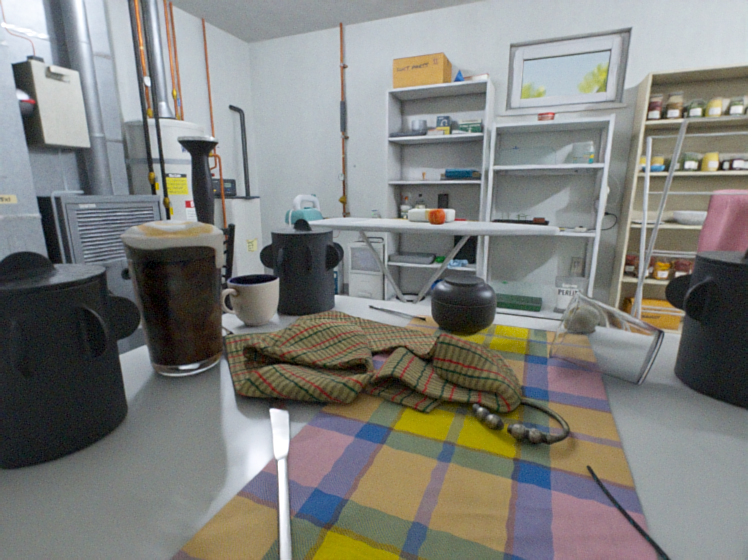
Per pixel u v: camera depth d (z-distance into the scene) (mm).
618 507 215
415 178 3453
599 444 272
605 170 2566
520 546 194
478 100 3124
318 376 335
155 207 2284
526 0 2866
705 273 335
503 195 3205
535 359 409
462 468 249
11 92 1668
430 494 227
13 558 190
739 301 312
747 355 313
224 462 257
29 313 237
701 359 340
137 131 2532
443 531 202
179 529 206
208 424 298
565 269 3140
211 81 3456
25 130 1857
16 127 1694
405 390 337
